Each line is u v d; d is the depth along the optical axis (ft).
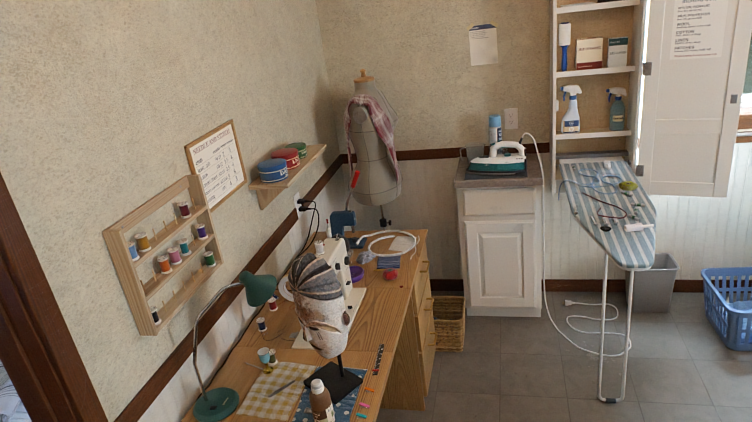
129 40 4.736
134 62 4.792
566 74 8.667
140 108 4.853
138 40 4.852
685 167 8.476
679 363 8.544
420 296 7.837
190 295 5.232
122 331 4.551
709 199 9.436
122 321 4.554
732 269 9.292
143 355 4.800
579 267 10.491
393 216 10.866
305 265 4.861
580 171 8.746
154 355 4.946
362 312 6.545
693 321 9.431
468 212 9.154
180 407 5.307
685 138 8.304
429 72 9.517
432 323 8.913
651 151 8.565
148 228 4.914
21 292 3.592
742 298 9.847
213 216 5.992
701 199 9.465
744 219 9.456
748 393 7.821
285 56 8.067
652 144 8.516
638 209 7.242
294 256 8.189
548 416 7.894
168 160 5.230
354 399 5.194
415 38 9.323
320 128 9.479
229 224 6.327
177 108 5.396
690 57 7.832
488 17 8.940
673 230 9.800
